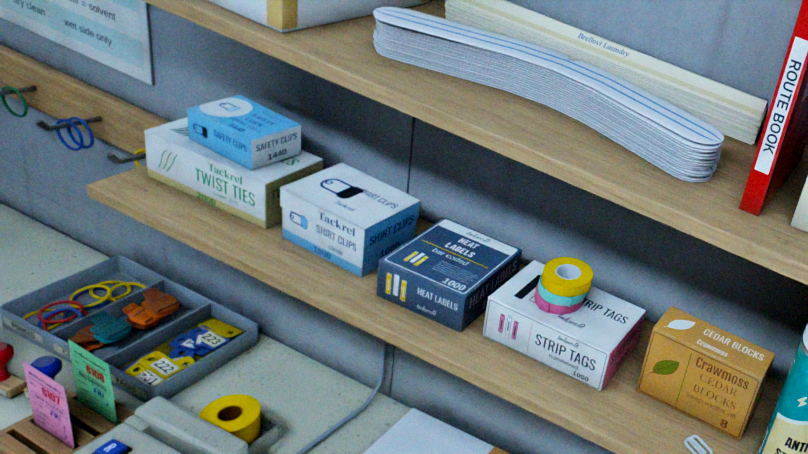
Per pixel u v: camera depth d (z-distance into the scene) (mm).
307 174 975
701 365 835
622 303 921
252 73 1058
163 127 956
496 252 946
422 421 1150
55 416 939
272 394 1152
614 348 849
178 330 1186
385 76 702
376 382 1210
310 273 898
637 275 981
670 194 658
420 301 880
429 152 1013
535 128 695
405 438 1116
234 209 944
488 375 838
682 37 847
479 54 732
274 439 1077
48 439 946
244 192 928
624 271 985
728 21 825
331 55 708
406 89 691
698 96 797
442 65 737
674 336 835
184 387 1114
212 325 1210
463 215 1034
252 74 1059
